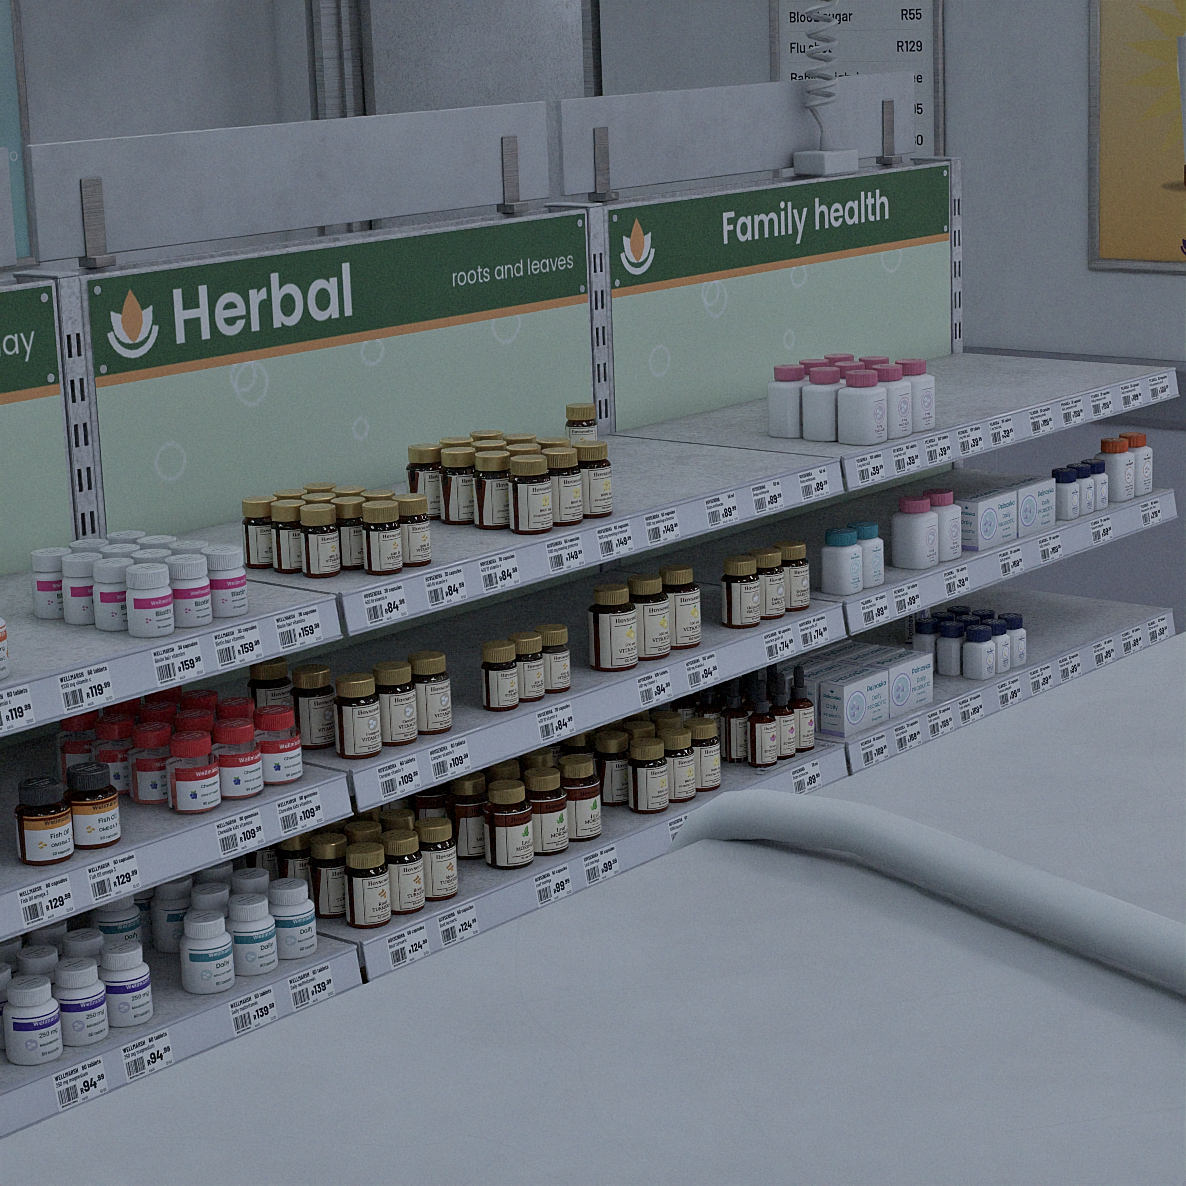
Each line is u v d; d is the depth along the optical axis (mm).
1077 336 5567
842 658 3622
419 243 3300
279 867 2901
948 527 3625
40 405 2875
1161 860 321
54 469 2900
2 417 2838
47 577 2634
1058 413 3776
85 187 2970
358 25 6930
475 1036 275
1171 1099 253
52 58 6393
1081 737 374
